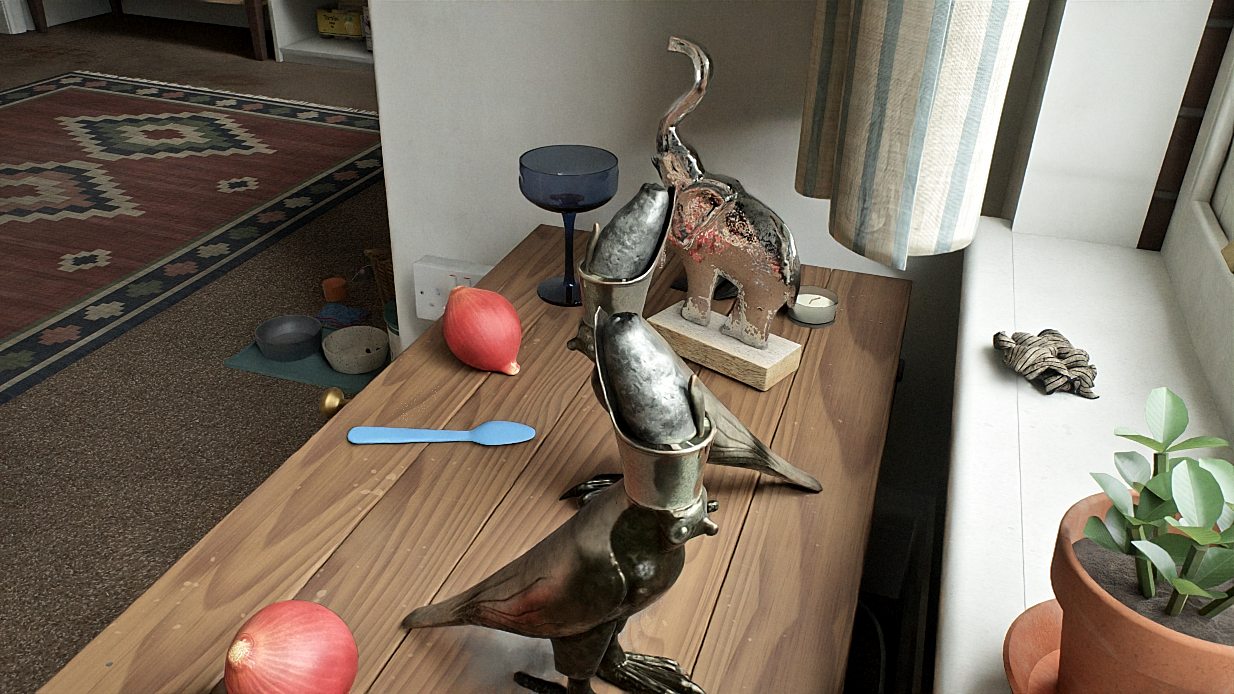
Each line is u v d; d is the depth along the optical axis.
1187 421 0.426
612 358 0.482
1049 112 0.914
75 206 2.570
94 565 1.430
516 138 1.292
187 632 0.653
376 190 2.754
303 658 0.554
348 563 0.714
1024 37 1.057
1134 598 0.419
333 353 1.874
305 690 0.553
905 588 1.269
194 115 3.277
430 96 1.303
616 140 1.251
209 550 0.722
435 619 0.634
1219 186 0.849
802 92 1.153
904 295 1.122
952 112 0.653
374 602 0.681
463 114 1.300
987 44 0.636
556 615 0.547
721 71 1.171
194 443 1.694
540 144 1.286
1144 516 0.409
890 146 0.659
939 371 1.259
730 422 0.737
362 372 1.896
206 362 1.927
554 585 0.543
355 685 0.619
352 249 2.406
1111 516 0.422
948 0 0.601
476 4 1.226
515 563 0.589
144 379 1.867
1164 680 0.385
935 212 0.687
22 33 4.195
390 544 0.733
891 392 0.940
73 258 2.302
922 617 1.149
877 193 0.677
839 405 0.917
